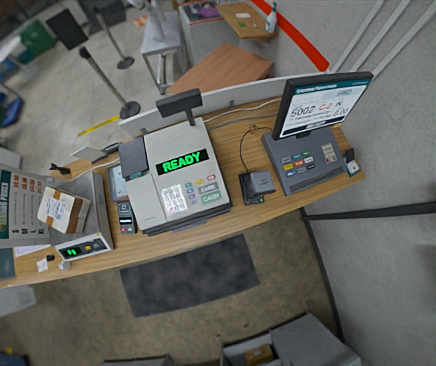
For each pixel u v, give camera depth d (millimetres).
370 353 759
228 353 1128
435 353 315
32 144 1829
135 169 515
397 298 570
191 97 415
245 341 1171
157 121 708
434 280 383
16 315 1184
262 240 1495
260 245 1483
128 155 528
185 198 534
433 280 388
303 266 1421
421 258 446
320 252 1342
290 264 1430
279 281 1392
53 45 2527
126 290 1364
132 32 2422
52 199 491
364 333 835
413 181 453
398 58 358
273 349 1128
